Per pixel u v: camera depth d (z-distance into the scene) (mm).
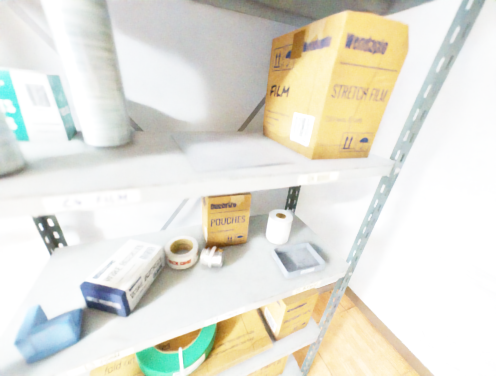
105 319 484
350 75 412
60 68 513
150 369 645
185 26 566
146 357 670
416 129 476
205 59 618
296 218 942
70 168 327
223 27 600
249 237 794
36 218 593
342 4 543
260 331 827
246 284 601
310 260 703
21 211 256
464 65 922
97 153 401
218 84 663
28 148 392
